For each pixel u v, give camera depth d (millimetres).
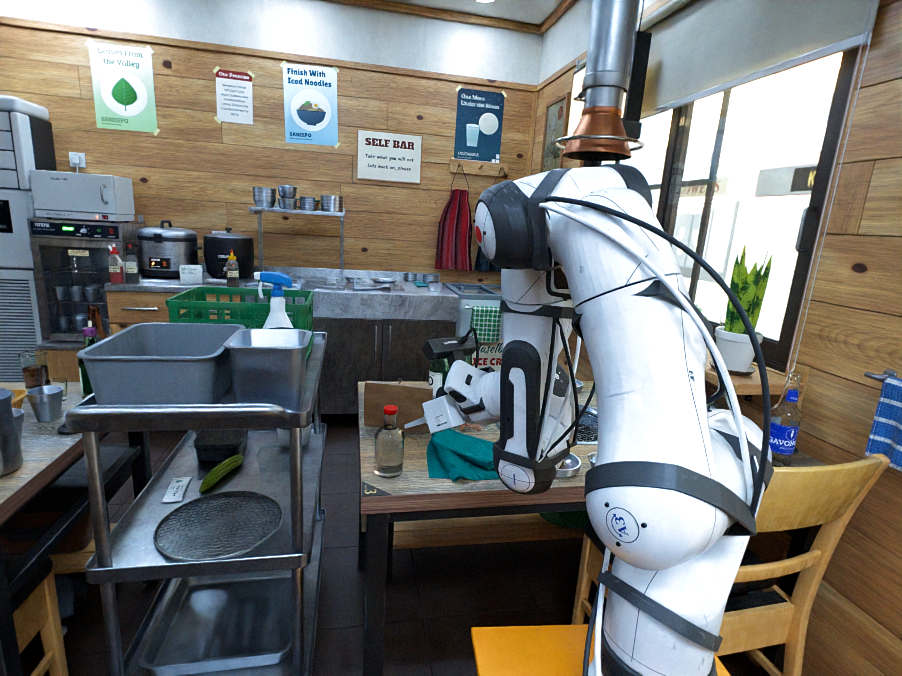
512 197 546
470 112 3379
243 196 3225
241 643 1264
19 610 1111
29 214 2752
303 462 1516
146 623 1300
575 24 2865
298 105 3161
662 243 474
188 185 3147
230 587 1448
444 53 3263
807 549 1301
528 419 718
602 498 417
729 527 444
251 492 1320
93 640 1466
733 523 462
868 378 1211
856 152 1249
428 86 3289
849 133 1267
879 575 1179
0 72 2822
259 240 3123
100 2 2838
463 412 863
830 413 1306
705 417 430
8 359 2949
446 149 3407
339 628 1566
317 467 1491
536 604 1721
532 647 682
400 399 1317
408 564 1878
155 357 937
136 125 3012
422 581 1794
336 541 1983
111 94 2949
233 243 2944
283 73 3102
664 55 1998
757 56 1536
